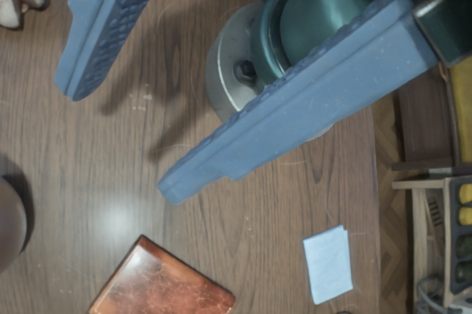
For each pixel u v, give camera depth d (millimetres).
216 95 276
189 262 274
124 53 272
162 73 283
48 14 248
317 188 335
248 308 290
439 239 1458
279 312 302
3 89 228
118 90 266
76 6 73
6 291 211
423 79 1418
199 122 292
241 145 78
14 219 180
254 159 79
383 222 1553
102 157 255
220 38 260
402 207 1621
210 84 282
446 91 1290
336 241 332
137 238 259
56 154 241
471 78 1270
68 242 237
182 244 273
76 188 244
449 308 1241
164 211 271
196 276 260
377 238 363
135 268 239
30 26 241
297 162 329
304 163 332
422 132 1435
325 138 347
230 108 265
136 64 275
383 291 1511
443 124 1319
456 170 1586
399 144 1662
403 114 1539
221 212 291
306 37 186
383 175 1586
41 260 226
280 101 67
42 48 244
